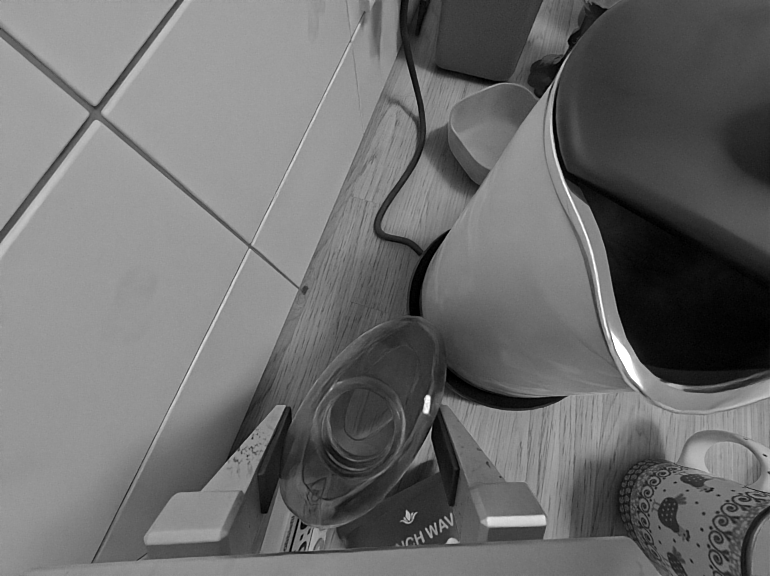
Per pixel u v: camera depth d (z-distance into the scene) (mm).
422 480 218
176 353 153
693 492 189
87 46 85
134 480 152
